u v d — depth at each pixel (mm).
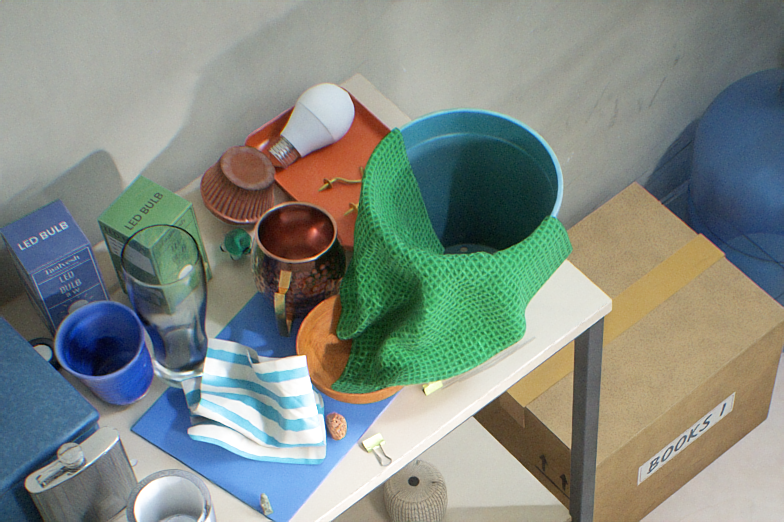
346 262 1748
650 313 2313
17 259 1616
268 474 1629
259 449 1638
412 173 1654
